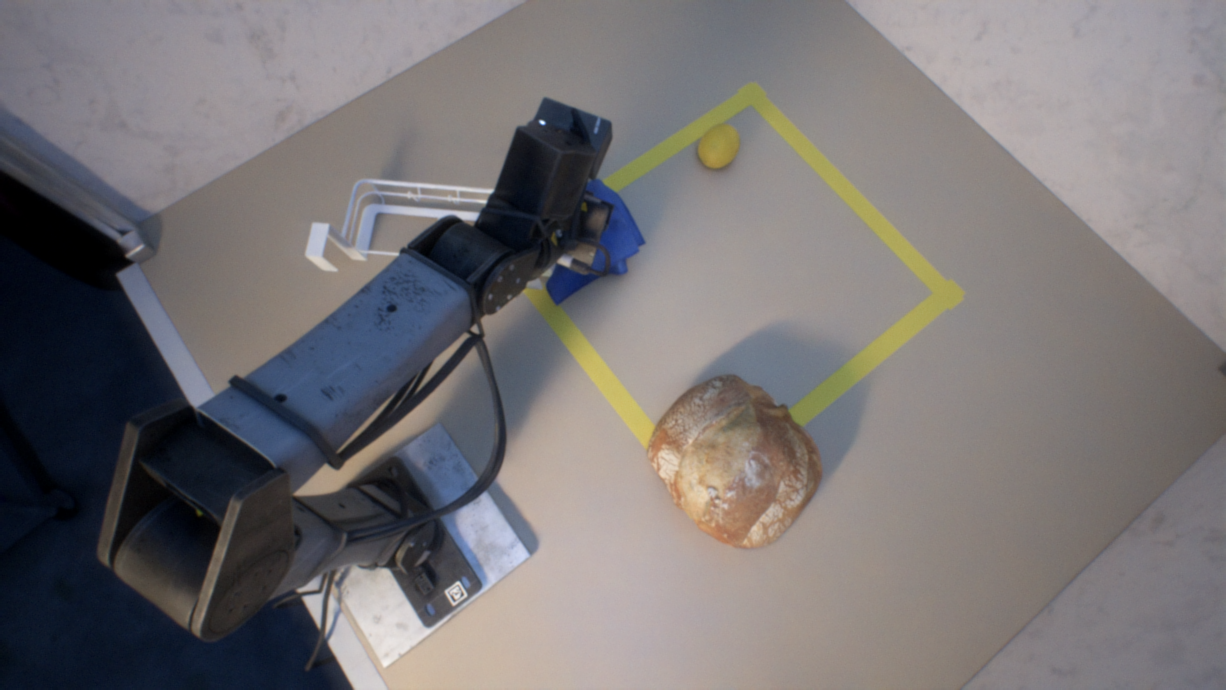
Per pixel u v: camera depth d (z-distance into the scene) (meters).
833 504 0.778
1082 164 0.848
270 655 1.517
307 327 0.838
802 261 0.874
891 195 0.906
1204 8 0.645
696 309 0.851
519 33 0.984
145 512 0.365
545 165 0.487
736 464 0.691
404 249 0.448
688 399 0.751
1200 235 0.779
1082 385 0.826
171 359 0.826
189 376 0.820
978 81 0.901
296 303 0.848
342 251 0.871
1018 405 0.817
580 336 0.838
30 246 1.353
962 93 0.934
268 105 0.863
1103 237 0.886
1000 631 0.737
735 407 0.726
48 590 1.554
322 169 0.909
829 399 0.816
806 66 0.971
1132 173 0.801
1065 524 0.773
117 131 0.763
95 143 0.758
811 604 0.743
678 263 0.871
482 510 0.756
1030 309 0.856
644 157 0.920
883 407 0.814
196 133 0.829
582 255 0.637
